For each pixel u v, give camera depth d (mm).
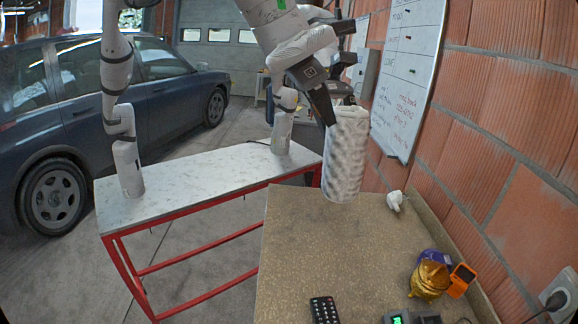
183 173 914
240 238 1713
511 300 336
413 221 780
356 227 731
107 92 481
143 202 711
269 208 769
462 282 458
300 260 587
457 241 614
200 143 3087
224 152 1130
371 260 605
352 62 428
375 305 469
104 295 992
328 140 447
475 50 577
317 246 640
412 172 976
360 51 1598
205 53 5297
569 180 254
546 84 317
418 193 849
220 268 1430
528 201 369
